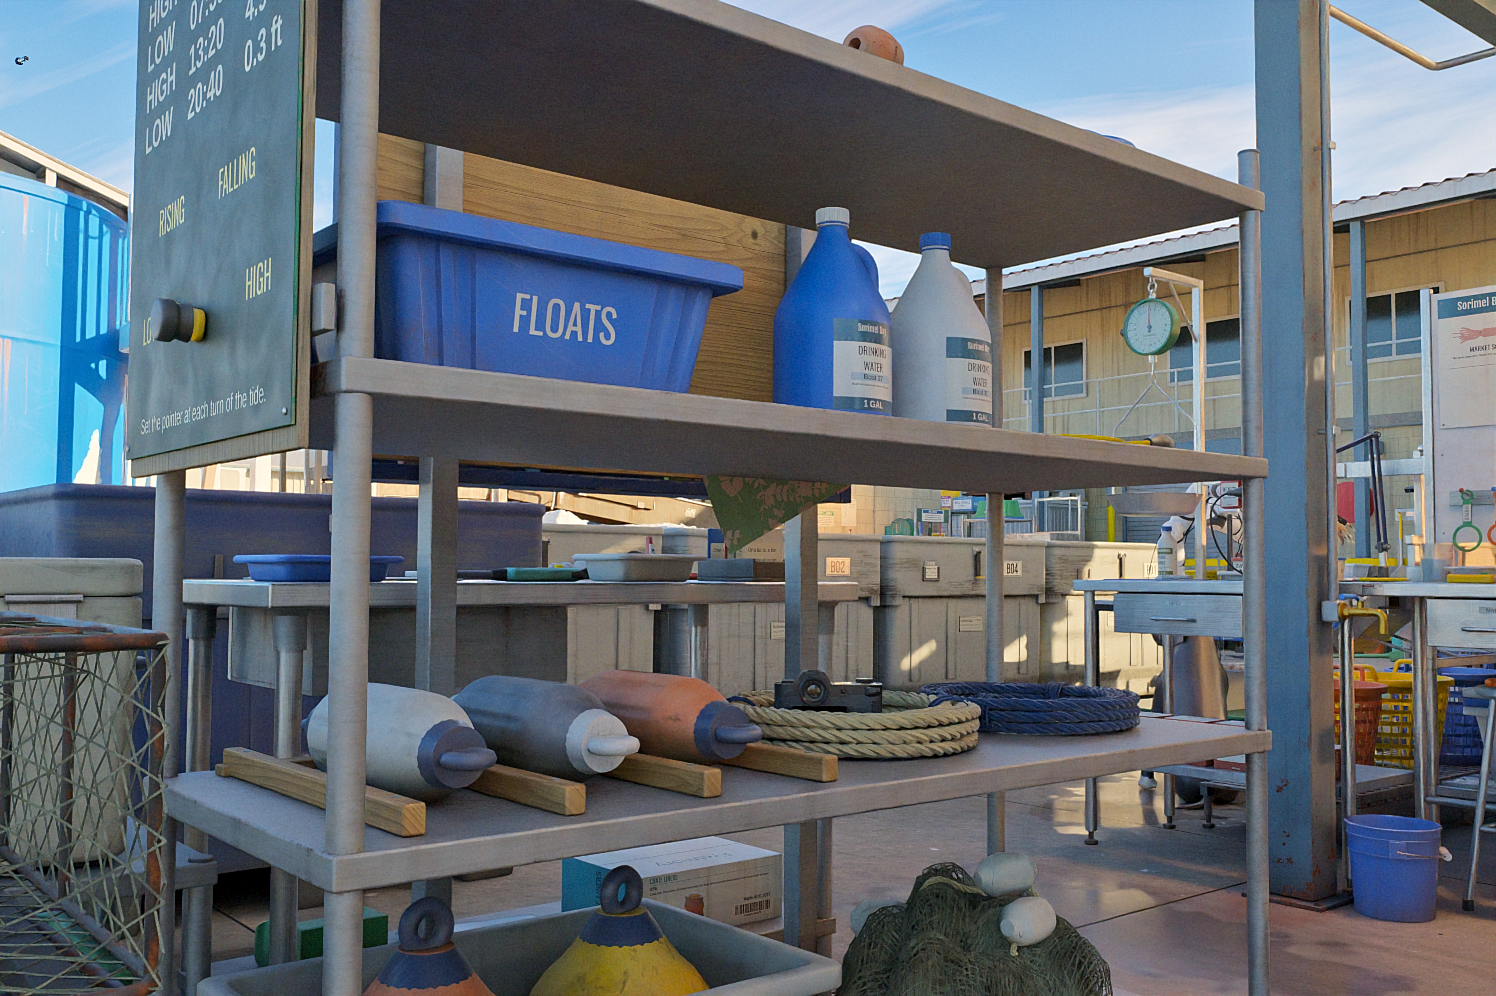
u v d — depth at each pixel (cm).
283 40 116.5
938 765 165.2
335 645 112.4
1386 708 672.4
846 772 158.9
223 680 336.9
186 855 185.3
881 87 156.5
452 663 194.4
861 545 682.5
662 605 617.9
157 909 97.1
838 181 194.2
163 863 150.9
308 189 113.7
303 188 113.4
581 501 1374.7
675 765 144.0
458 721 132.4
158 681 97.6
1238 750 199.1
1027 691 223.6
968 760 169.8
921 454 168.4
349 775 111.9
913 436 156.6
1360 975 299.8
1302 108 372.6
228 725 337.5
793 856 237.1
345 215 114.1
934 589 722.5
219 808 133.0
